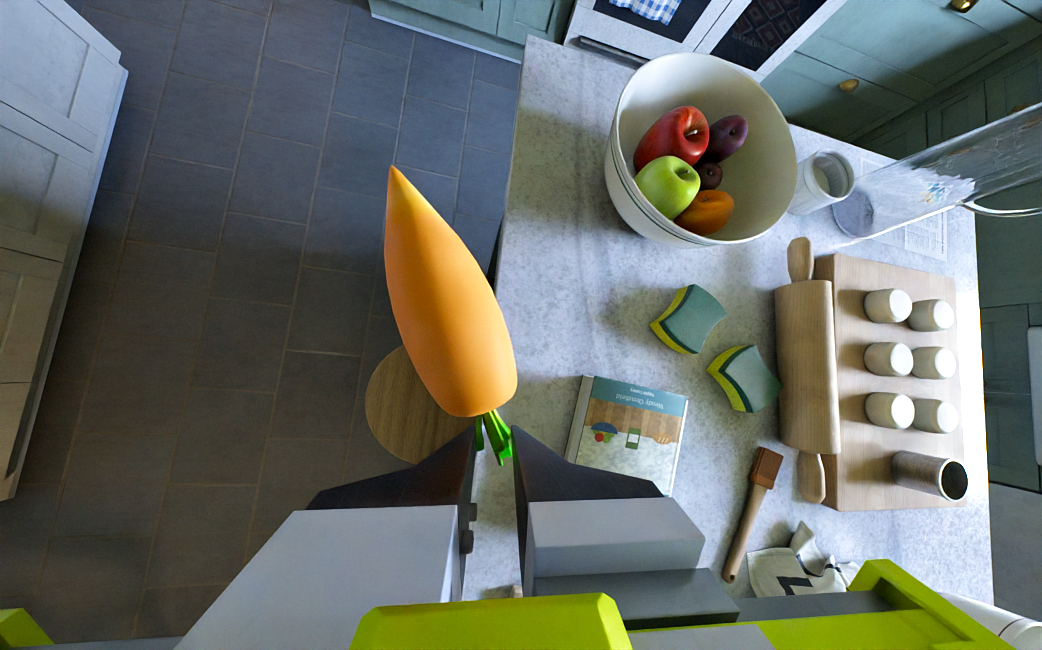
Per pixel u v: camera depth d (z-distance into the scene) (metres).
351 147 1.164
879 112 1.384
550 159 0.345
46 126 0.811
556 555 0.053
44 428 0.904
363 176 1.166
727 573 0.348
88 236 0.962
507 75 1.337
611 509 0.061
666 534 0.055
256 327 1.047
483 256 1.249
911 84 1.244
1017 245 1.060
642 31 1.113
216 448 0.995
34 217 0.815
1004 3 0.971
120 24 1.024
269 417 1.036
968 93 1.209
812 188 0.379
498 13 1.128
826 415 0.340
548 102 0.350
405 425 0.539
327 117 1.152
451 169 1.247
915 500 0.406
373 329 1.132
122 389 0.952
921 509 0.438
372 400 0.530
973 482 0.468
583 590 0.053
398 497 0.066
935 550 0.438
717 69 0.295
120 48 1.019
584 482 0.072
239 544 0.990
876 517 0.417
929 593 0.053
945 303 0.413
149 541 0.939
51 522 0.891
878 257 0.458
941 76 1.209
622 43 1.159
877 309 0.398
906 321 0.429
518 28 1.171
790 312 0.370
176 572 0.948
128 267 0.979
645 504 0.063
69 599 0.888
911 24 1.052
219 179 1.056
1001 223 1.098
